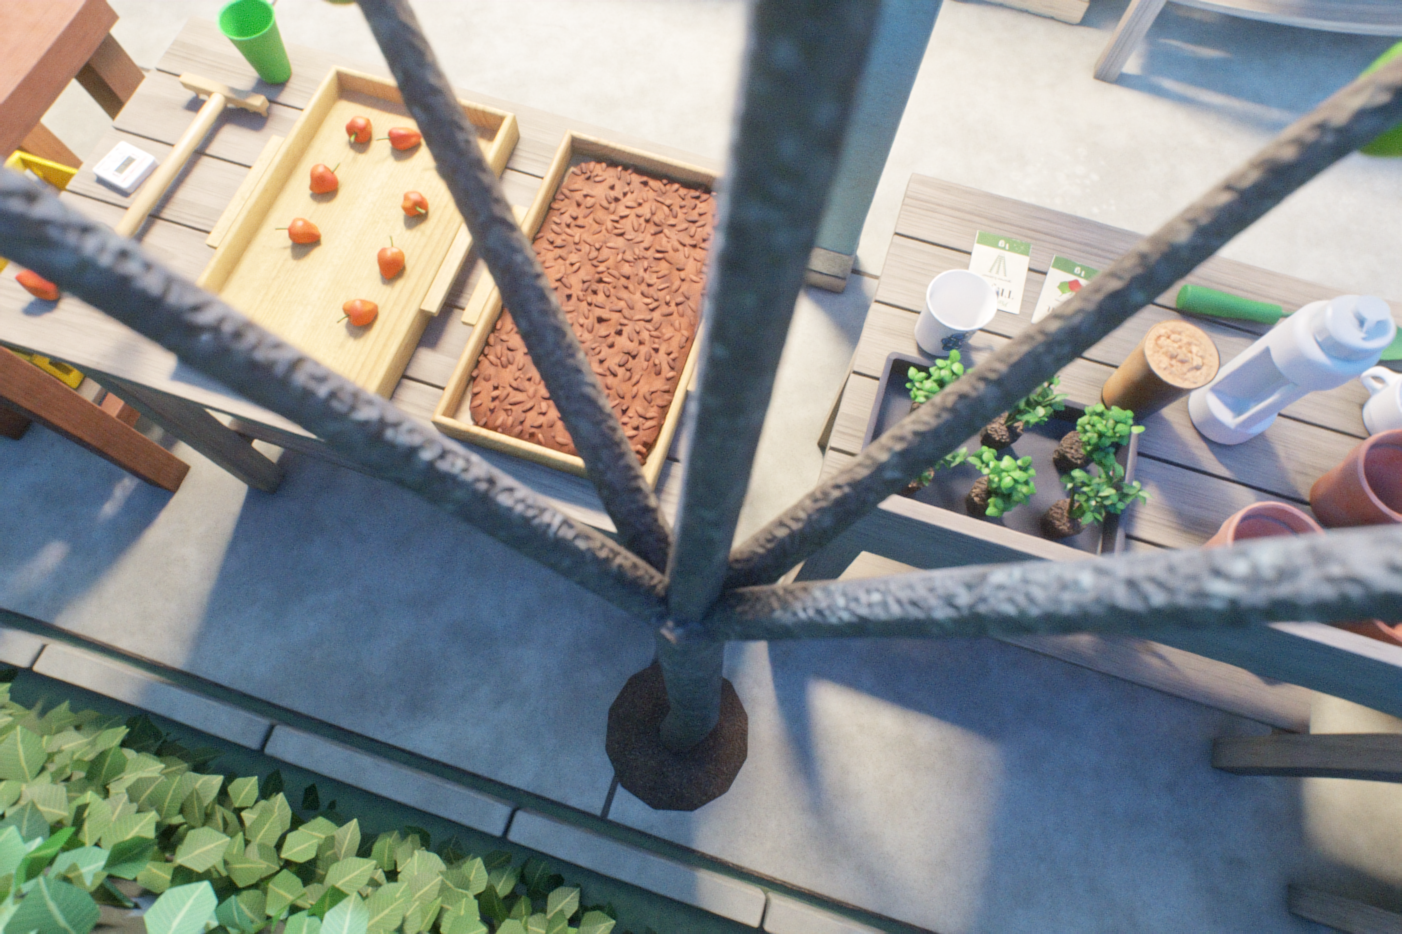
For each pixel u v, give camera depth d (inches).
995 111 88.88
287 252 46.40
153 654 67.11
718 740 64.84
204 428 60.73
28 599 68.39
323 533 70.99
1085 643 60.68
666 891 59.27
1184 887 62.98
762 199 7.26
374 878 50.44
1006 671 68.36
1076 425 40.64
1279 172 12.30
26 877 33.21
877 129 61.08
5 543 69.97
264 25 49.39
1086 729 66.91
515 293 16.68
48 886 26.08
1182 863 63.57
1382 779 52.48
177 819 48.86
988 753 66.08
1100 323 14.22
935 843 63.69
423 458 13.41
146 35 89.66
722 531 14.62
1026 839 63.94
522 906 54.75
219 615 68.36
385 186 48.10
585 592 69.73
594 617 69.02
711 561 15.85
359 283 45.83
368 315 44.46
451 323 45.50
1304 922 62.50
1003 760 65.93
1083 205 84.89
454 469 13.98
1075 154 87.15
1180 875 63.27
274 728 62.63
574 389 17.89
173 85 50.75
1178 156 87.46
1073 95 89.96
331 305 45.30
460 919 39.13
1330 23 81.57
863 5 5.72
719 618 19.17
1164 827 64.44
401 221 47.30
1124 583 10.44
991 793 65.05
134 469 66.18
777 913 58.91
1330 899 59.70
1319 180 86.81
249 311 45.05
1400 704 35.37
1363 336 32.16
